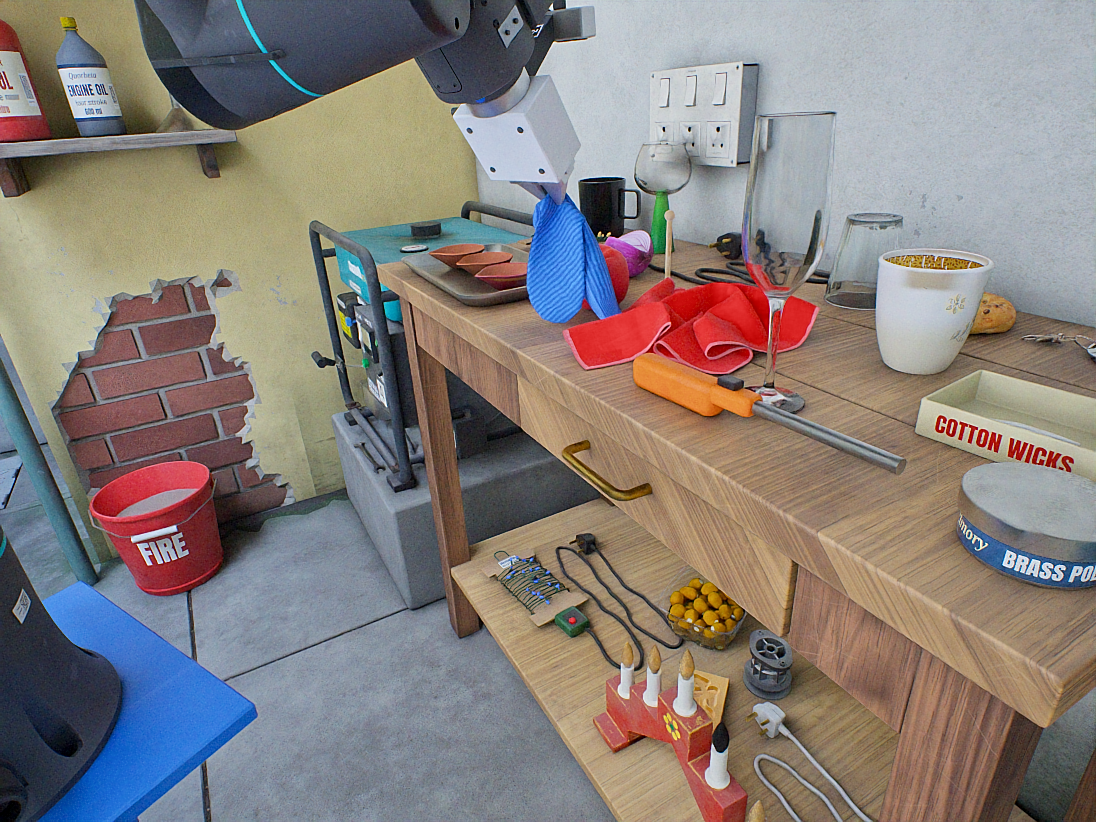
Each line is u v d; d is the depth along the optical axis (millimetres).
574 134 622
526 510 1544
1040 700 284
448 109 1748
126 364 1600
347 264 1515
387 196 1750
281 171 1606
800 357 620
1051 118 640
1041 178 660
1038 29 631
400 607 1504
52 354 1507
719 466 447
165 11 415
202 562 1601
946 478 418
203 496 1566
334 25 402
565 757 1137
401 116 1697
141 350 1605
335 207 1696
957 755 359
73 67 1254
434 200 1816
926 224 774
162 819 1075
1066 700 285
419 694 1277
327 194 1675
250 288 1664
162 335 1611
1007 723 328
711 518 505
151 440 1684
